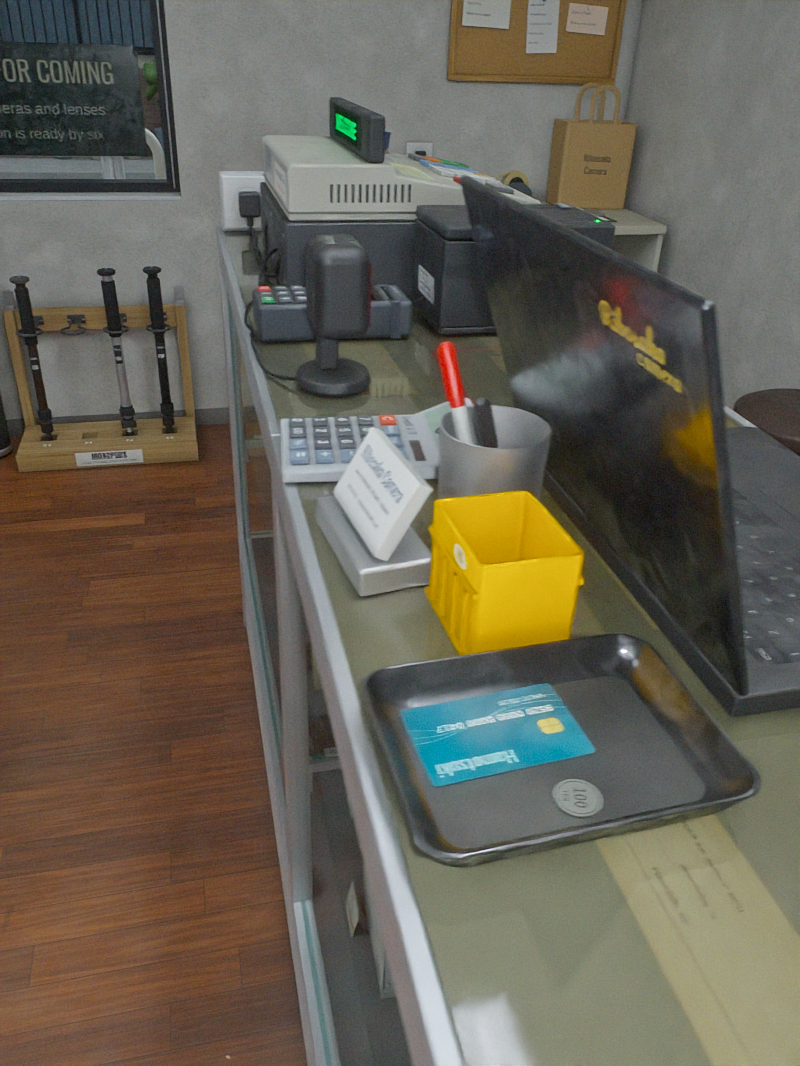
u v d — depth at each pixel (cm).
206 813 154.6
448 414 56.8
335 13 250.1
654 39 263.0
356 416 74.9
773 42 211.8
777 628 50.0
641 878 37.1
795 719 46.2
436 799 39.5
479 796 39.8
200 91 251.9
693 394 36.4
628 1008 32.1
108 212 262.3
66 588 213.7
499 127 276.6
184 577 219.9
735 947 34.4
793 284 212.5
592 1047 30.8
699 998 32.5
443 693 45.5
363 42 255.5
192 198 265.8
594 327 44.9
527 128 278.8
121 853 146.6
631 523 51.5
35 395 284.6
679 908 35.8
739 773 40.1
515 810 39.1
